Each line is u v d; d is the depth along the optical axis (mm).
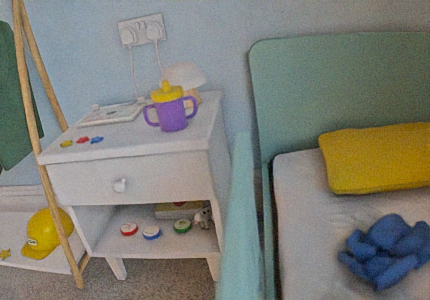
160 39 995
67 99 1125
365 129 919
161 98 716
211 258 917
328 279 545
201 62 1022
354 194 756
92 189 795
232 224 330
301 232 678
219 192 827
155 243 935
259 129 1040
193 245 905
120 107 985
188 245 908
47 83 923
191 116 776
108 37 1015
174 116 739
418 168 674
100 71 1068
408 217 631
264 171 1032
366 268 479
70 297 953
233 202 366
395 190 723
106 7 972
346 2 885
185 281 983
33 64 1079
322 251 612
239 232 317
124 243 952
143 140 741
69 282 1021
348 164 755
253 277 426
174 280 993
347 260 532
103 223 1027
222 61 1014
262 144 1060
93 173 774
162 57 1028
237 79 1033
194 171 739
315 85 959
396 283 469
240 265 275
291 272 585
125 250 921
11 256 1038
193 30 981
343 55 909
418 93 919
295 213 746
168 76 860
